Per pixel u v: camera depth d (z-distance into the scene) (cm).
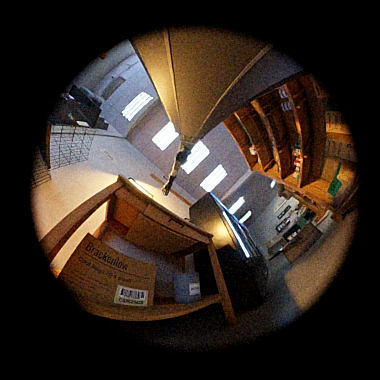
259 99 38.8
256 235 464.0
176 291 27.4
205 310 30.3
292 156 70.7
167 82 7.3
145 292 14.6
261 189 418.6
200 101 13.6
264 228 448.8
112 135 119.8
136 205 41.1
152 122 185.2
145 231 46.4
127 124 161.4
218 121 22.8
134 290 12.4
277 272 54.6
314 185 41.9
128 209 50.5
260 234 444.9
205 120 24.5
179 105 16.5
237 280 42.1
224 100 11.1
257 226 503.4
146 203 49.2
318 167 33.0
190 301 21.2
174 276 36.8
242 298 25.5
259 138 98.6
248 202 424.9
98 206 21.5
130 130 169.7
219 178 319.9
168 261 70.8
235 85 6.1
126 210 50.6
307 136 26.9
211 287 49.1
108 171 79.6
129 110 143.9
